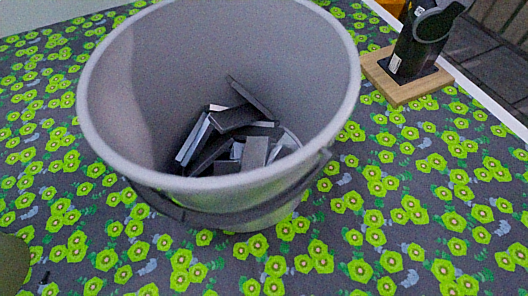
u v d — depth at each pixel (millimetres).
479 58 1683
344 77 293
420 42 493
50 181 496
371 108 550
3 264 379
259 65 441
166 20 358
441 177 465
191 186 210
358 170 479
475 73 1619
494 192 447
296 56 392
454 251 403
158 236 434
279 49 403
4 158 527
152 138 394
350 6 734
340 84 307
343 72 298
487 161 477
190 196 262
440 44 522
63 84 627
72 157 521
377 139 511
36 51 695
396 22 694
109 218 454
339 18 709
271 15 370
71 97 604
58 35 726
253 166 381
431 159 484
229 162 381
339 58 308
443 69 574
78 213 461
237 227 387
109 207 464
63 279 407
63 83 629
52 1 717
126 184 485
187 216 274
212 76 452
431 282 383
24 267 410
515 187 450
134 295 392
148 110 386
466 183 458
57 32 733
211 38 404
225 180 211
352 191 459
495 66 1642
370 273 393
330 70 337
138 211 458
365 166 483
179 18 366
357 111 547
